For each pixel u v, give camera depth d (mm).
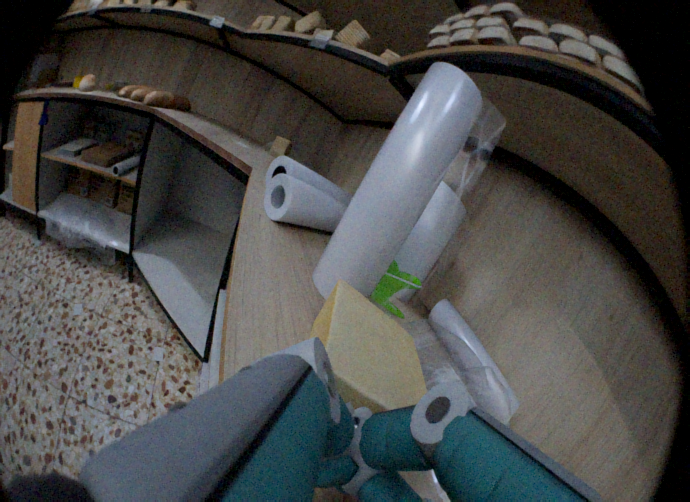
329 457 61
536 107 166
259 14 735
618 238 107
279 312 183
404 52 806
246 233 244
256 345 143
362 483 66
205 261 1249
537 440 245
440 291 545
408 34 637
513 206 379
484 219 453
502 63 147
